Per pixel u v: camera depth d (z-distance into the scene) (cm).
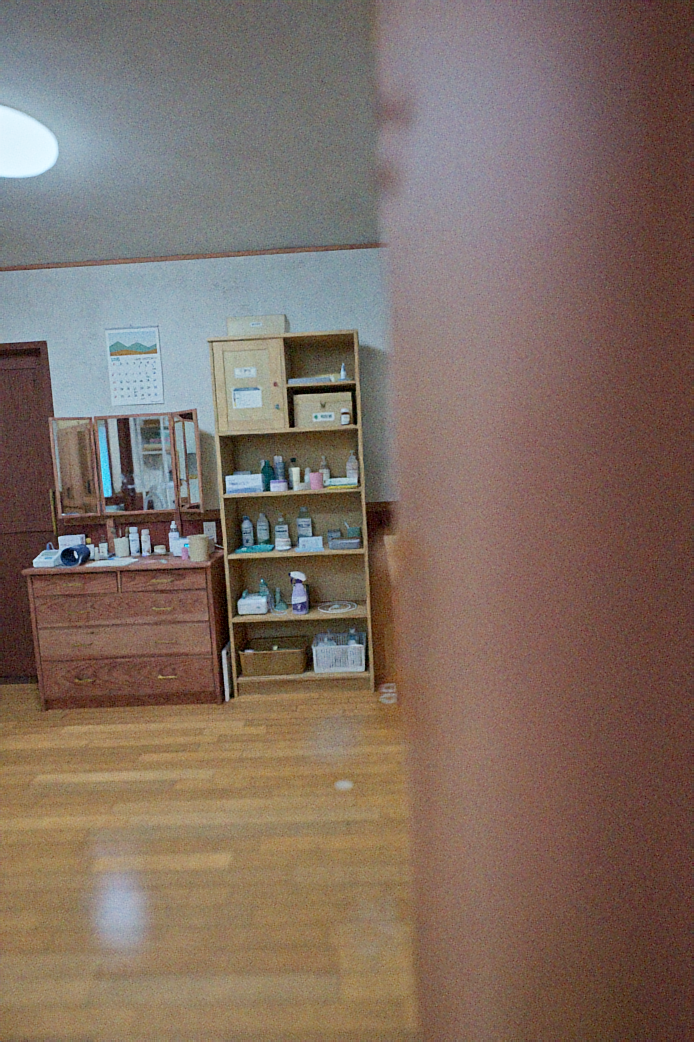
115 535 327.7
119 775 238.8
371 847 186.6
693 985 14.3
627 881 14.2
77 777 238.9
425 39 34.5
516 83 16.2
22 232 280.7
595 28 12.2
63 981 143.0
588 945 14.4
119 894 171.5
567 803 14.7
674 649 13.5
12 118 186.2
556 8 12.9
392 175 58.6
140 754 255.7
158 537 338.5
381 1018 129.4
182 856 186.9
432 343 38.0
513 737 20.3
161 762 247.6
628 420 13.0
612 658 13.6
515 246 17.1
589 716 13.8
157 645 301.0
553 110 13.4
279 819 203.7
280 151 219.8
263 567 336.7
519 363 17.3
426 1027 82.0
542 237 14.6
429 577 47.5
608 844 14.1
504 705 21.6
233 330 295.1
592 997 14.5
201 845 191.8
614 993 14.5
